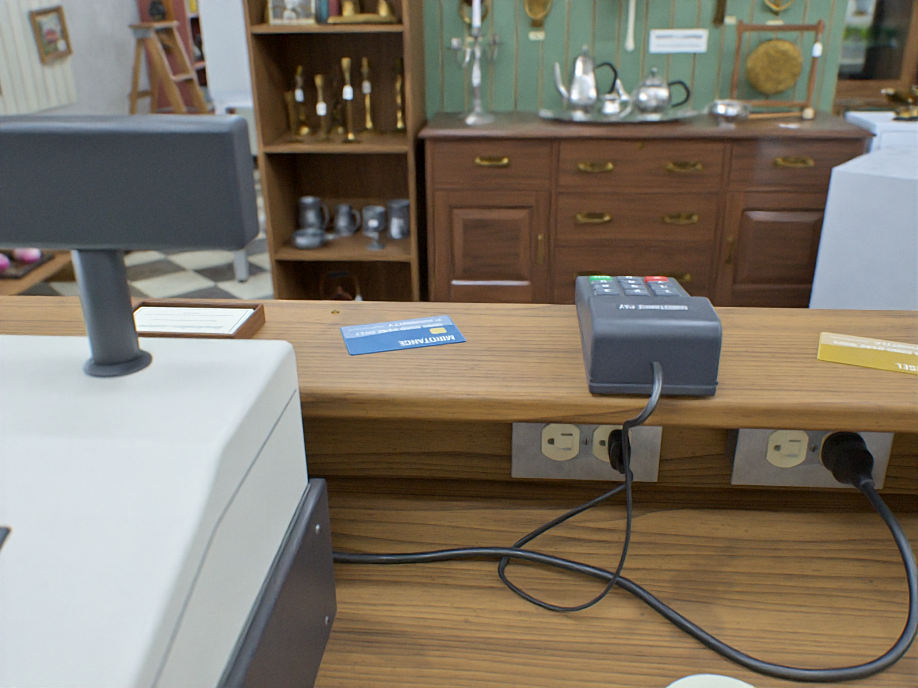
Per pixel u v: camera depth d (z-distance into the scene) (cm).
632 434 62.6
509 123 270.2
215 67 360.3
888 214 212.5
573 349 58.2
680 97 292.3
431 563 59.5
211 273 416.2
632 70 290.0
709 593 56.2
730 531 62.6
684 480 68.0
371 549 61.1
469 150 261.4
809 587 56.7
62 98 456.5
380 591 56.8
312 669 48.3
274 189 284.1
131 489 33.7
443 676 49.7
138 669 28.0
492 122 272.7
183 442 35.3
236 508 37.1
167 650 30.0
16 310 66.7
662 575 58.0
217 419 37.1
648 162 258.6
